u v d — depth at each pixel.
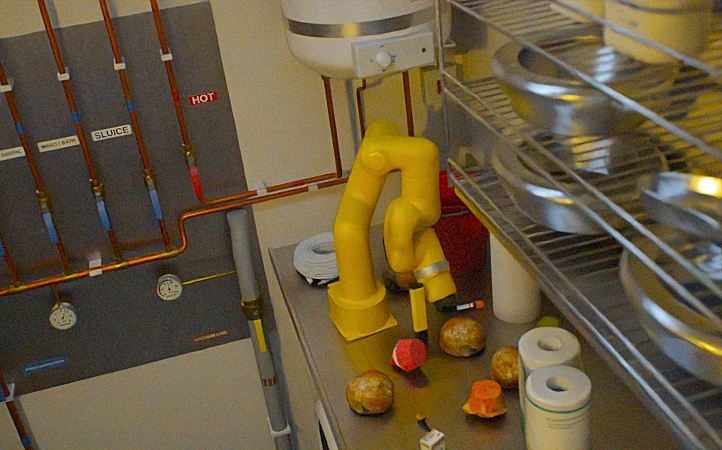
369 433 1.634
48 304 2.234
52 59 1.955
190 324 2.375
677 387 1.037
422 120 2.277
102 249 2.203
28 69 1.951
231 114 2.127
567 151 1.503
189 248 2.266
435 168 1.723
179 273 2.293
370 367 1.813
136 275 2.262
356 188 1.897
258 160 2.207
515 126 1.199
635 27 0.959
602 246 1.344
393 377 1.774
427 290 1.818
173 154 2.135
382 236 2.309
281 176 2.244
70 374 2.348
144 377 2.420
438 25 1.419
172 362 2.422
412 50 1.733
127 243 2.213
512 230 1.345
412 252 1.784
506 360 1.687
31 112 1.997
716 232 0.898
